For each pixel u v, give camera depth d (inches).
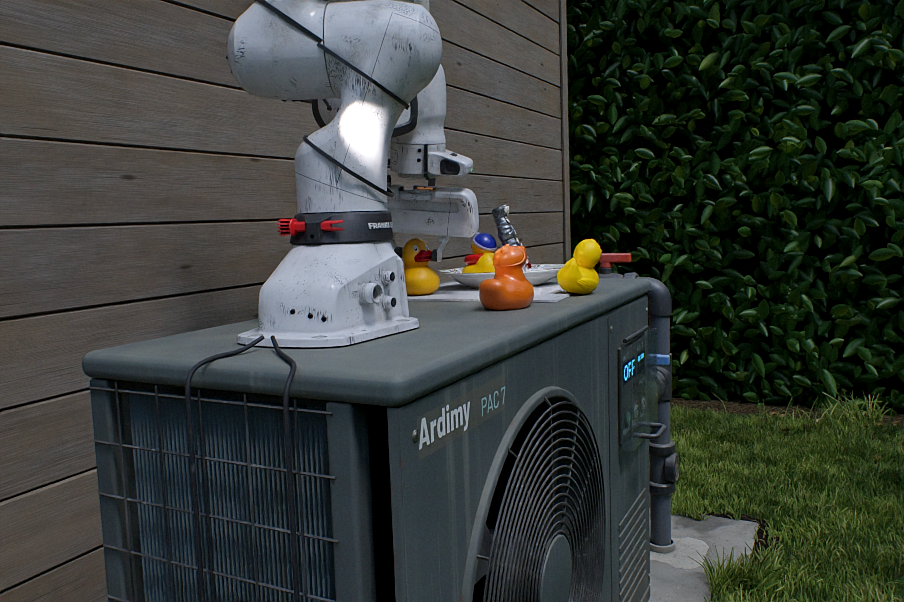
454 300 47.02
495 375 32.73
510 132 99.36
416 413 26.67
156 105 48.13
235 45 34.44
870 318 124.09
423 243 49.98
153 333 48.28
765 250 130.46
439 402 28.19
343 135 34.17
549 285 53.73
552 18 112.74
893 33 117.26
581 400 43.73
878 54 116.99
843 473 91.12
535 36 106.81
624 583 53.35
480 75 90.92
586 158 143.59
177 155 49.69
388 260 35.45
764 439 108.52
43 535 41.75
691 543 76.28
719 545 75.86
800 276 127.59
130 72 46.34
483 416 31.70
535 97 107.21
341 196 34.47
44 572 42.03
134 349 32.80
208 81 52.11
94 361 32.21
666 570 70.99
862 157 119.80
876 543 75.87
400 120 44.27
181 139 50.00
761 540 76.45
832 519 79.61
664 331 72.42
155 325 48.41
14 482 40.28
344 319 32.68
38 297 41.26
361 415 27.12
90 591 44.52
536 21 107.06
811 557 72.57
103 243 44.84
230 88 54.05
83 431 43.91
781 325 128.41
